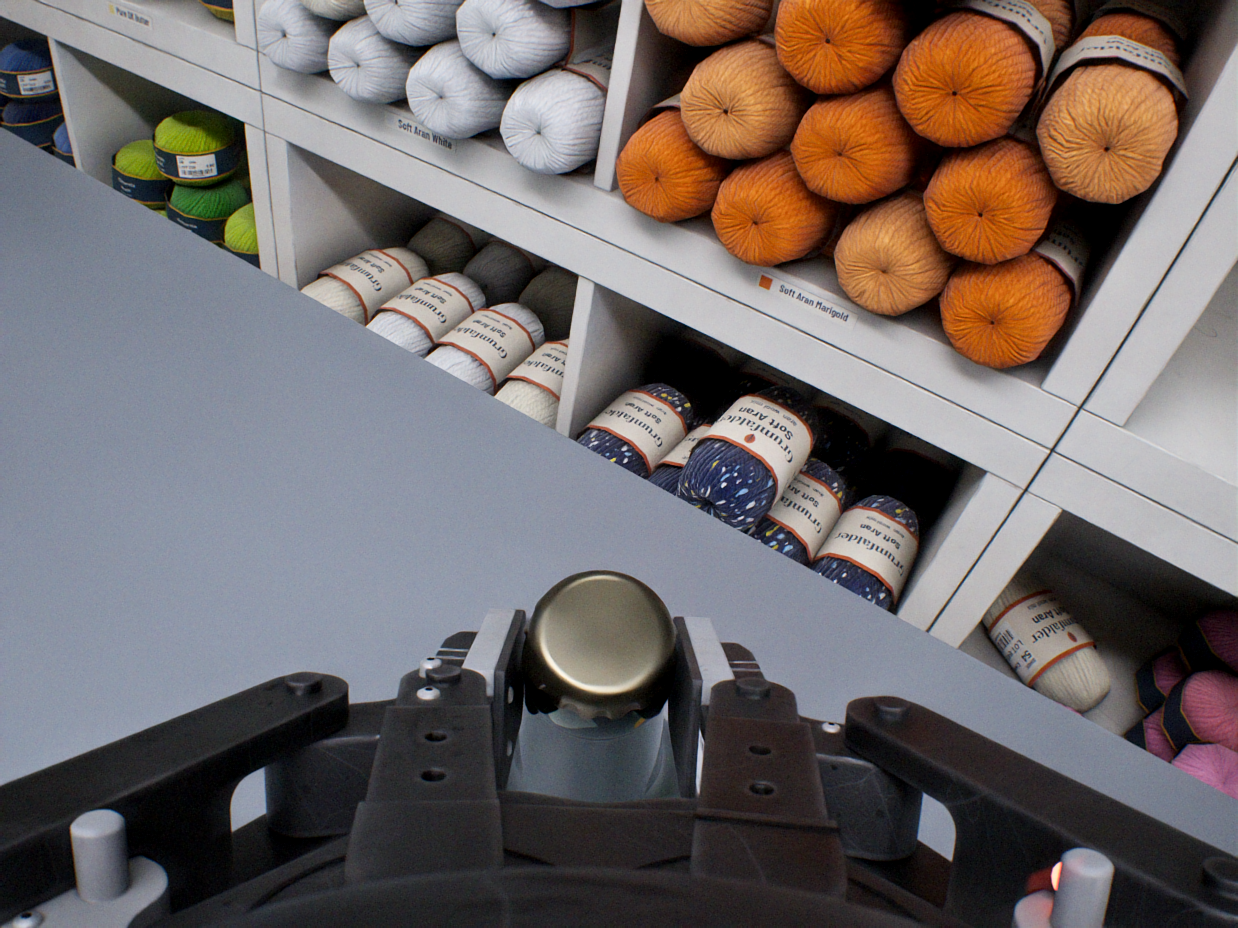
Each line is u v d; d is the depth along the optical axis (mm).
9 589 463
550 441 622
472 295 921
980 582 643
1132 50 455
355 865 62
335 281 885
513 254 975
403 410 621
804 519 739
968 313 513
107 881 76
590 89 599
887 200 547
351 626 486
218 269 709
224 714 104
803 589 559
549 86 586
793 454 707
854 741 114
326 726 111
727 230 564
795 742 94
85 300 655
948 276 540
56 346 612
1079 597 989
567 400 775
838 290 584
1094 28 549
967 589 653
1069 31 595
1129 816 87
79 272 679
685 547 570
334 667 466
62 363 600
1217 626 808
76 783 84
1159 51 473
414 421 615
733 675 131
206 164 931
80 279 673
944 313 525
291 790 110
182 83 810
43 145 1074
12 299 642
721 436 694
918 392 585
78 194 762
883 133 488
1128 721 869
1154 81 429
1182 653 829
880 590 708
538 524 564
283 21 651
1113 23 543
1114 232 539
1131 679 910
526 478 592
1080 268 523
